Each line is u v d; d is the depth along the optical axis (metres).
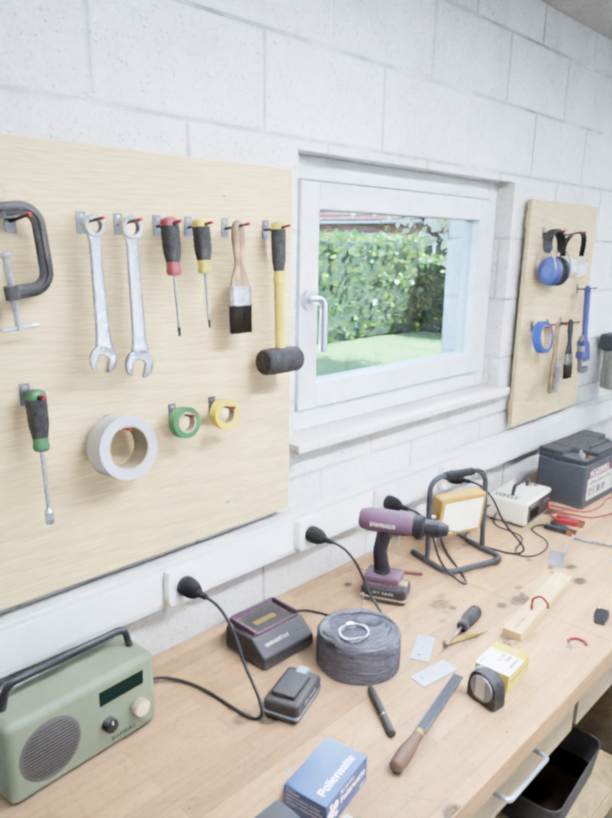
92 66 1.148
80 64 1.133
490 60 1.977
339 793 1.054
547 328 2.379
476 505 1.927
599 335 2.943
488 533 2.130
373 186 1.806
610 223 2.806
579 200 2.562
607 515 2.291
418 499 2.137
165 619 1.486
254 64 1.384
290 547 1.673
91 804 1.083
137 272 1.184
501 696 1.311
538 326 2.334
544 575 1.864
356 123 1.628
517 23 2.042
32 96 1.088
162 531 1.390
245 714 1.284
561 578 1.807
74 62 1.125
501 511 2.204
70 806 1.078
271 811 0.960
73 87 1.131
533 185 2.292
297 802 1.055
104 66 1.162
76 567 1.262
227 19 1.319
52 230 1.114
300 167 1.605
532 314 2.382
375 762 1.181
